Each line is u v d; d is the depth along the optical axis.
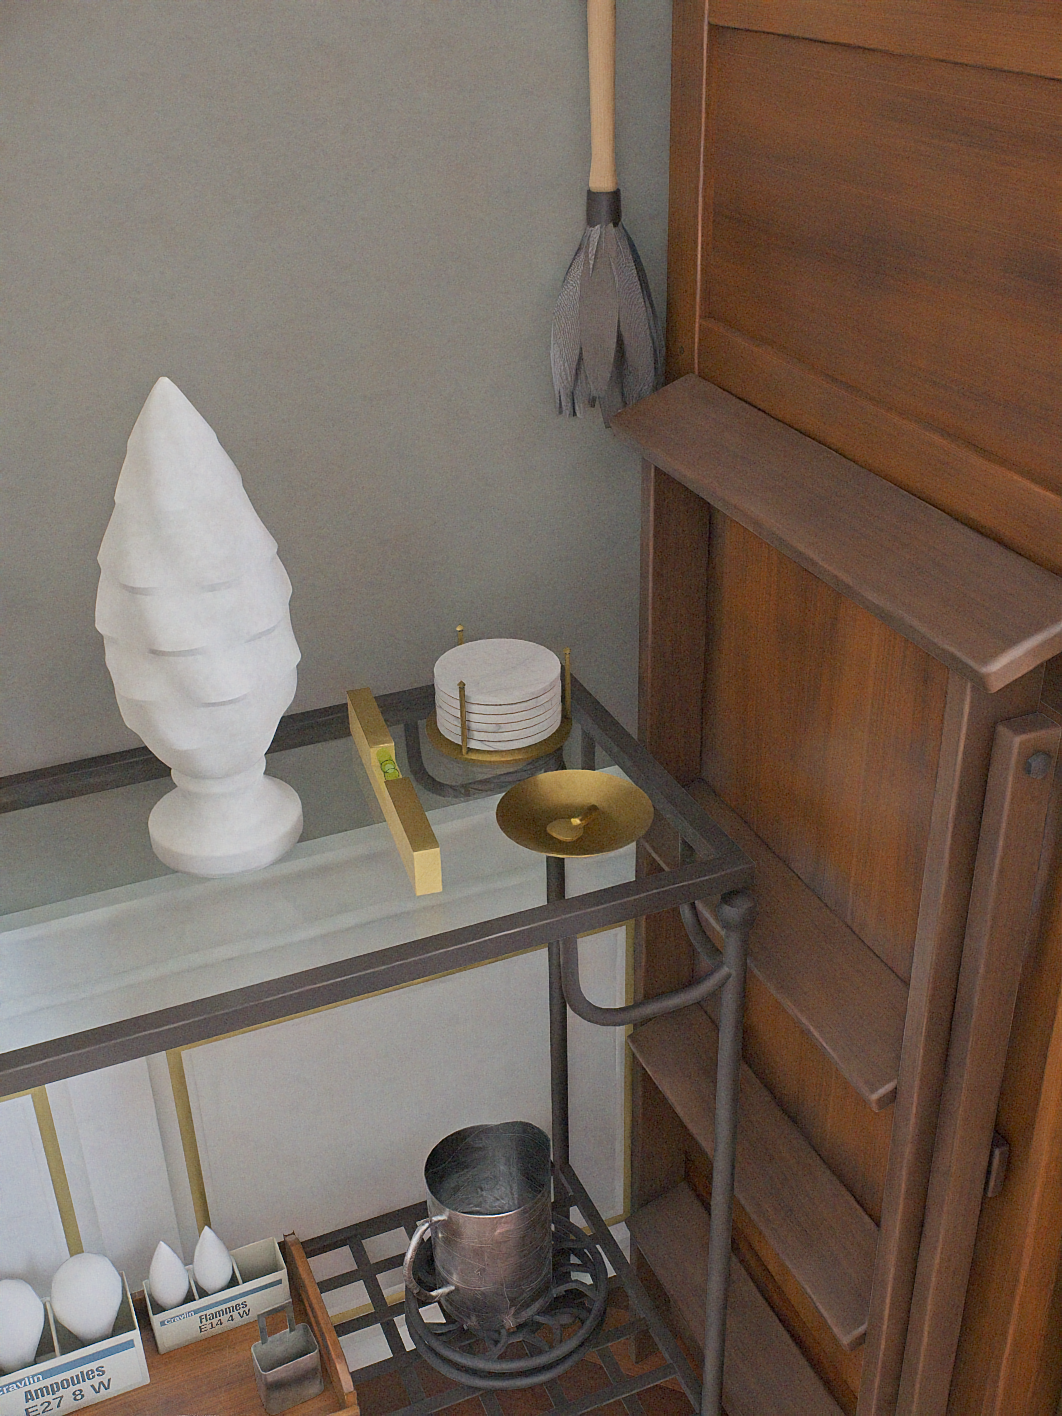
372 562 1.233
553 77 1.117
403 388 1.178
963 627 0.816
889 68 0.896
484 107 1.107
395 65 1.069
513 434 1.232
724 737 1.282
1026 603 0.813
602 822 1.071
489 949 0.966
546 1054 1.552
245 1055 1.400
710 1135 1.272
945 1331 1.062
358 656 1.266
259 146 1.058
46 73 0.986
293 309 1.117
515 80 1.107
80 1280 1.280
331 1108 1.470
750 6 1.000
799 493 0.975
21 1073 0.868
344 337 1.141
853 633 1.060
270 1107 1.440
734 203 1.089
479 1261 1.292
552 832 1.047
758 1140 1.252
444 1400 1.324
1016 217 0.822
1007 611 0.813
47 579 1.134
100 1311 1.286
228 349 1.111
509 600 1.300
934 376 0.917
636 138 1.163
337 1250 1.559
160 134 1.029
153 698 0.952
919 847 1.039
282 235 1.090
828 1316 1.116
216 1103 1.412
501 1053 1.527
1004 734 0.834
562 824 1.055
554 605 1.320
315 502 1.191
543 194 1.153
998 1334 1.053
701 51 1.067
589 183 1.126
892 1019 1.026
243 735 0.978
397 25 1.058
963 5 0.811
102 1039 0.886
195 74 1.021
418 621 1.274
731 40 1.048
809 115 0.981
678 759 1.269
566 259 1.184
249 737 0.981
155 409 0.909
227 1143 1.438
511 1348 1.642
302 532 1.198
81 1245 1.420
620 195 1.131
